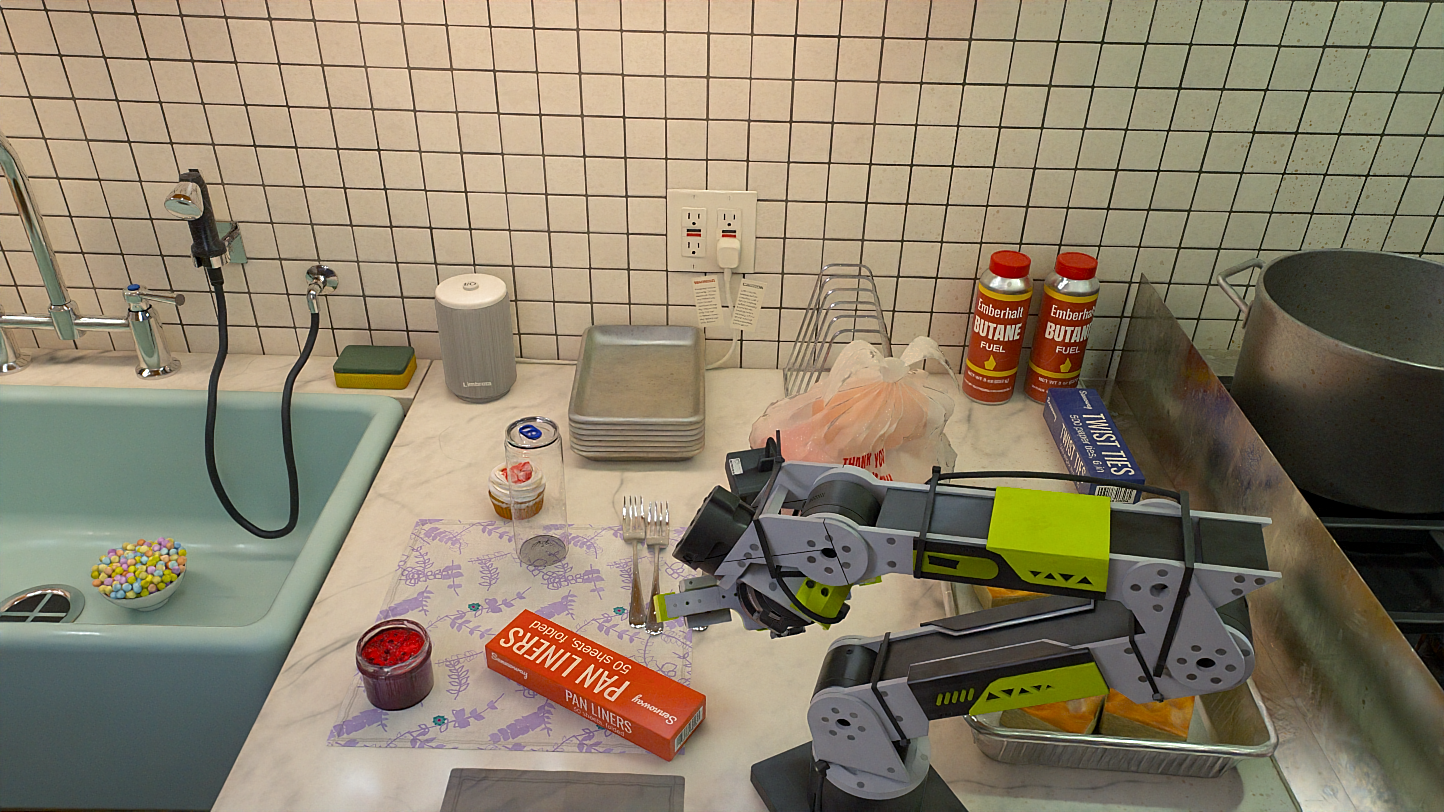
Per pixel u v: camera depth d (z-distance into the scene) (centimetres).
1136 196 138.5
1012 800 92.5
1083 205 139.2
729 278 143.0
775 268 144.6
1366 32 127.5
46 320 143.7
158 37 129.8
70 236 143.8
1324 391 110.2
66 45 130.5
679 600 86.7
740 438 137.7
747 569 78.3
